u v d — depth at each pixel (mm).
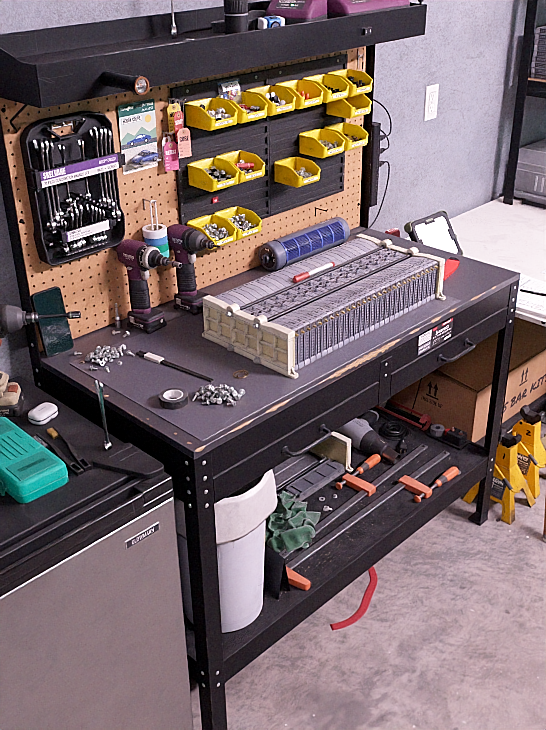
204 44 1838
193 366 1966
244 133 2270
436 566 2657
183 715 1980
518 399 3162
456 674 2289
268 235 2474
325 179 2558
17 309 1779
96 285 2089
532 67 3144
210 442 1695
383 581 2603
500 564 2661
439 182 3118
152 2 1998
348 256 2278
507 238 3029
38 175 1820
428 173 3048
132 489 1657
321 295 2057
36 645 1562
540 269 2777
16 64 1620
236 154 2258
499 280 2379
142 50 1731
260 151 2335
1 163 1806
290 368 1910
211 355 2012
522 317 2491
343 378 1960
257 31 1933
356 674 2294
